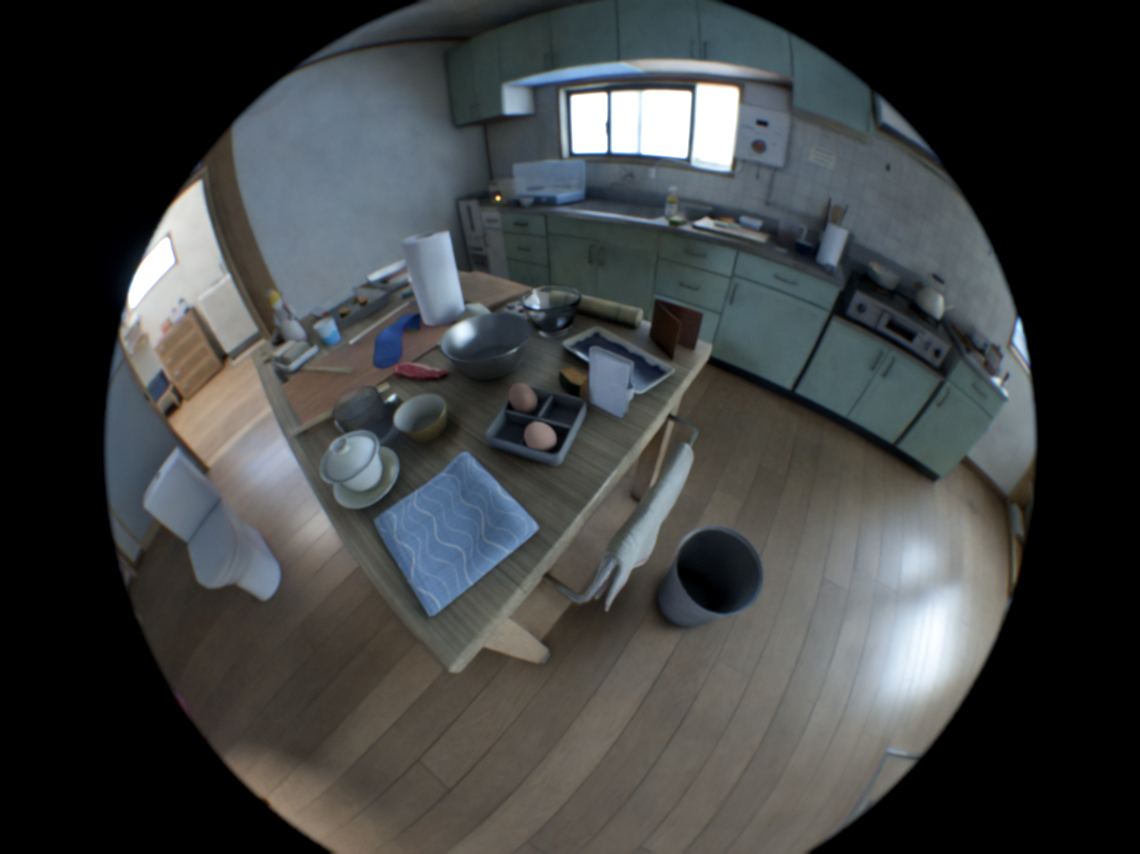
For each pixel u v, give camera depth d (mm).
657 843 542
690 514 1332
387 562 375
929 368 1017
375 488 441
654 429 545
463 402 571
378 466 426
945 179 493
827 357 1432
